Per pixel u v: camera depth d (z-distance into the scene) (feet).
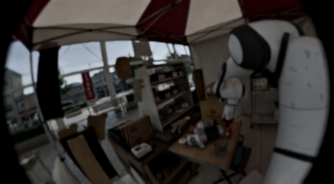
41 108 1.920
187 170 2.800
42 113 1.931
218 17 5.569
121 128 2.271
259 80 4.308
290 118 0.301
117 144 2.695
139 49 5.024
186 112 4.212
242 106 6.812
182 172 2.608
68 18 2.292
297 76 0.246
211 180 2.865
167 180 2.299
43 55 1.949
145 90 3.079
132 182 3.432
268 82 4.629
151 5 4.044
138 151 1.972
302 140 0.218
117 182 3.401
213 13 5.302
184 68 4.234
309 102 0.198
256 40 0.414
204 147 1.978
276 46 0.348
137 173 2.068
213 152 1.779
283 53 0.296
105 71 16.225
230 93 1.593
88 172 2.186
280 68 0.337
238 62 0.612
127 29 4.557
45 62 2.036
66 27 2.375
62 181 1.757
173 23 6.143
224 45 6.684
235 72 1.099
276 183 0.257
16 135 4.126
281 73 0.351
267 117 4.571
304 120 0.220
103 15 3.241
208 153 1.800
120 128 2.270
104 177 2.470
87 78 12.756
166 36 6.548
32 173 1.187
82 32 2.934
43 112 1.964
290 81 0.290
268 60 0.422
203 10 5.266
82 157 2.254
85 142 2.498
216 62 7.526
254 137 4.125
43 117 1.903
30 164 1.303
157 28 6.014
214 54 7.442
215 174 3.081
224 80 1.372
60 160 2.019
